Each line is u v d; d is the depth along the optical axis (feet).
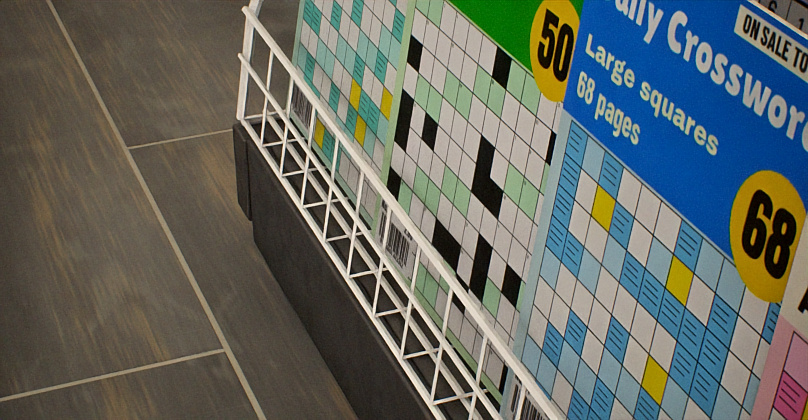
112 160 4.419
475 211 2.974
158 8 5.282
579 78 2.596
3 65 4.933
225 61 4.938
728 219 2.257
